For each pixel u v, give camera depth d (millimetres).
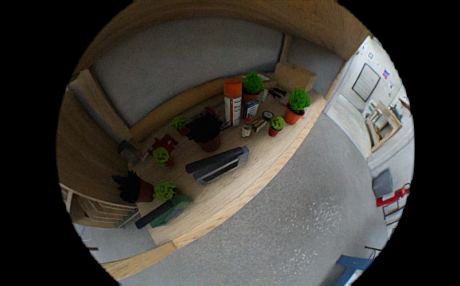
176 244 198
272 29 436
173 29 190
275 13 122
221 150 387
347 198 403
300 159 587
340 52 200
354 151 627
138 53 176
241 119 473
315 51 492
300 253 276
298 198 462
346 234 241
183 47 317
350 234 221
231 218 421
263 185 321
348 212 340
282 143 409
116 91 213
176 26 184
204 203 287
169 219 229
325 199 437
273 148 395
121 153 246
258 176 338
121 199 216
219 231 383
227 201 294
